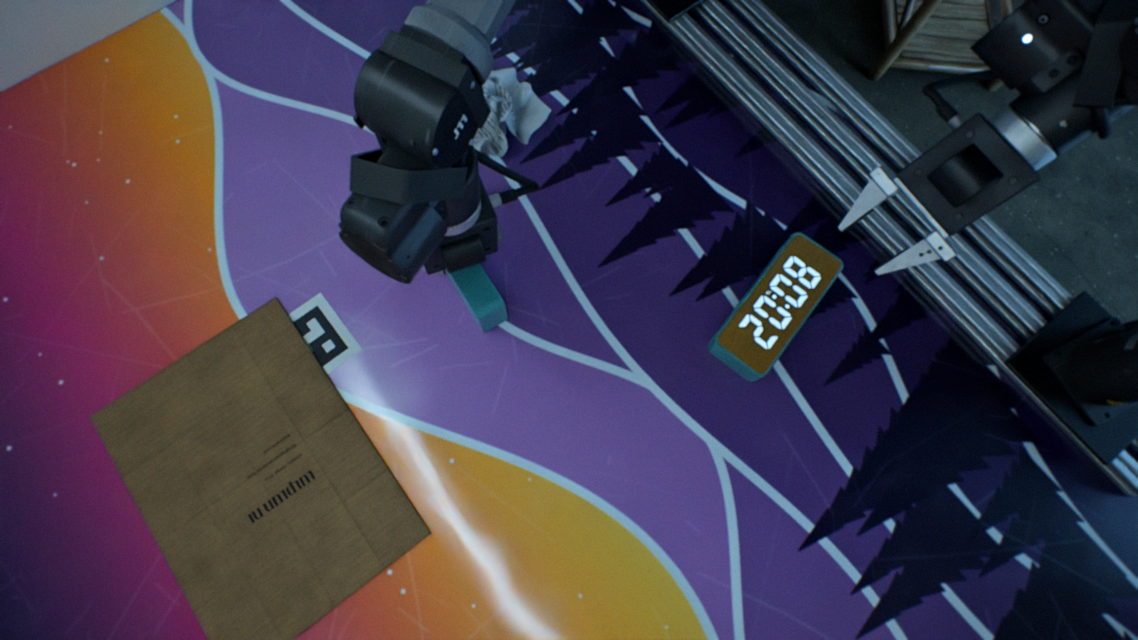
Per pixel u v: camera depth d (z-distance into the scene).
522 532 0.551
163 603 0.530
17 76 0.678
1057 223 1.435
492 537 0.550
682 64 0.706
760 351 0.574
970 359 0.606
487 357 0.599
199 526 0.545
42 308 0.607
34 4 0.633
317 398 0.580
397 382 0.590
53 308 0.607
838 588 0.541
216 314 0.608
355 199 0.361
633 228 0.643
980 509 0.563
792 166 0.668
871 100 1.529
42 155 0.658
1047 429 0.586
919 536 0.555
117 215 0.638
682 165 0.666
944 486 0.569
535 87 0.693
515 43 0.711
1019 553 0.552
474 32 0.329
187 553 0.538
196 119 0.674
